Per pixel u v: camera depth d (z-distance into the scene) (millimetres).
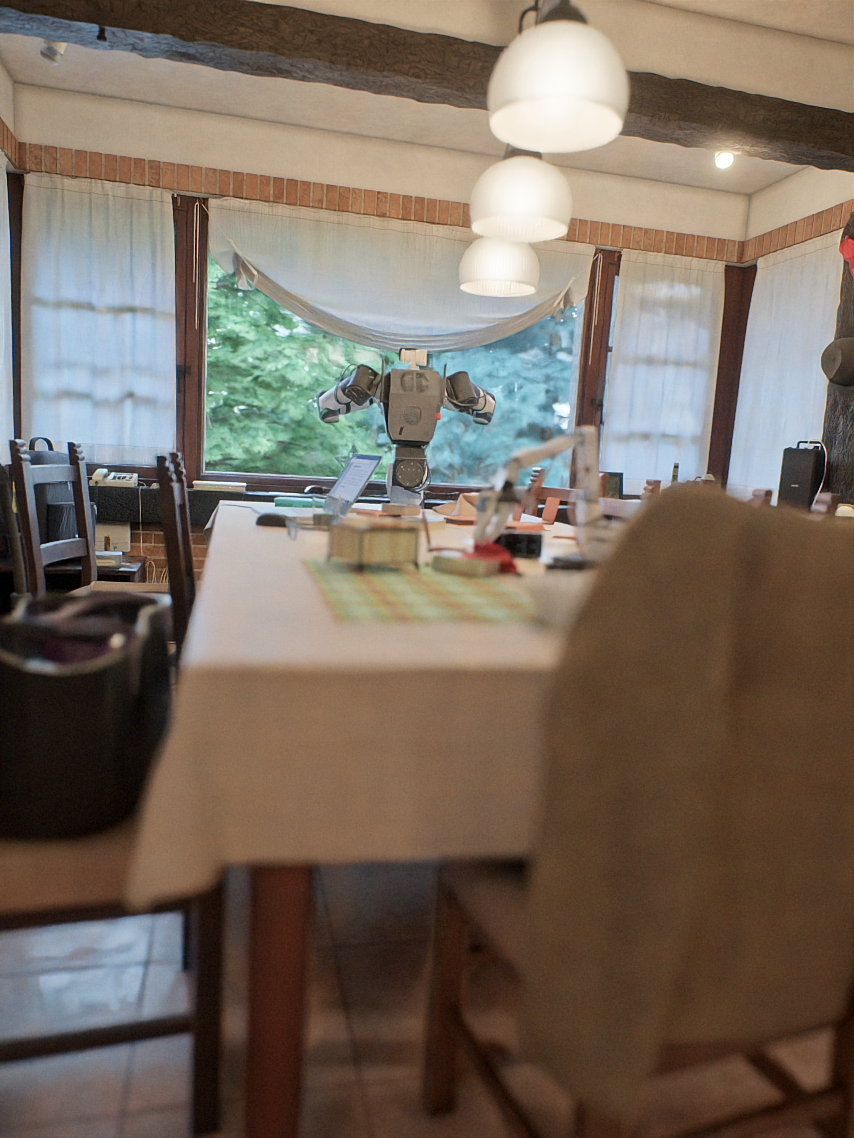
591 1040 707
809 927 810
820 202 3772
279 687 830
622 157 3871
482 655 914
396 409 3349
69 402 3720
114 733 1046
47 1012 1380
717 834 754
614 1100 705
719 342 4405
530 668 889
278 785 850
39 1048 1068
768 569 694
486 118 3519
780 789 773
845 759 790
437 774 886
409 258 3932
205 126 3643
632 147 3742
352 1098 1237
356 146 3804
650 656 674
